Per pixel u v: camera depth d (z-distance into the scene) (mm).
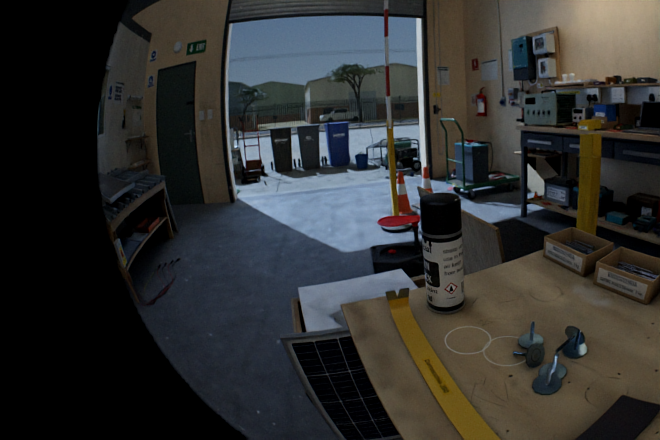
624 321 389
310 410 733
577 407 236
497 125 4488
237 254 2052
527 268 619
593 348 345
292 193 4127
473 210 3362
